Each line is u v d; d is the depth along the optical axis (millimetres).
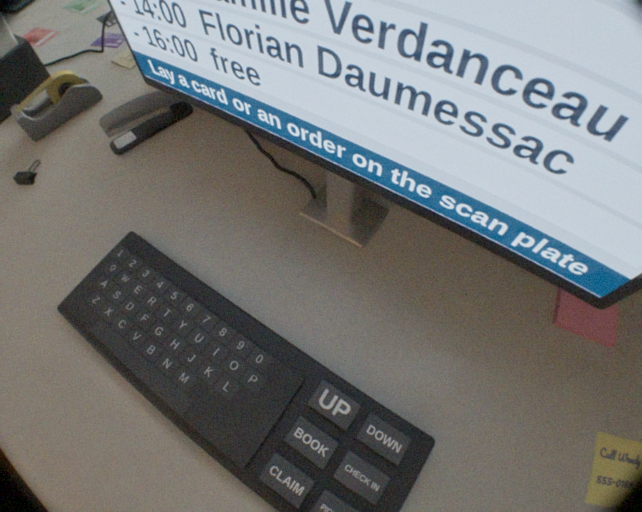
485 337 377
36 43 743
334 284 413
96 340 368
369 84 222
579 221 205
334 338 381
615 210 184
